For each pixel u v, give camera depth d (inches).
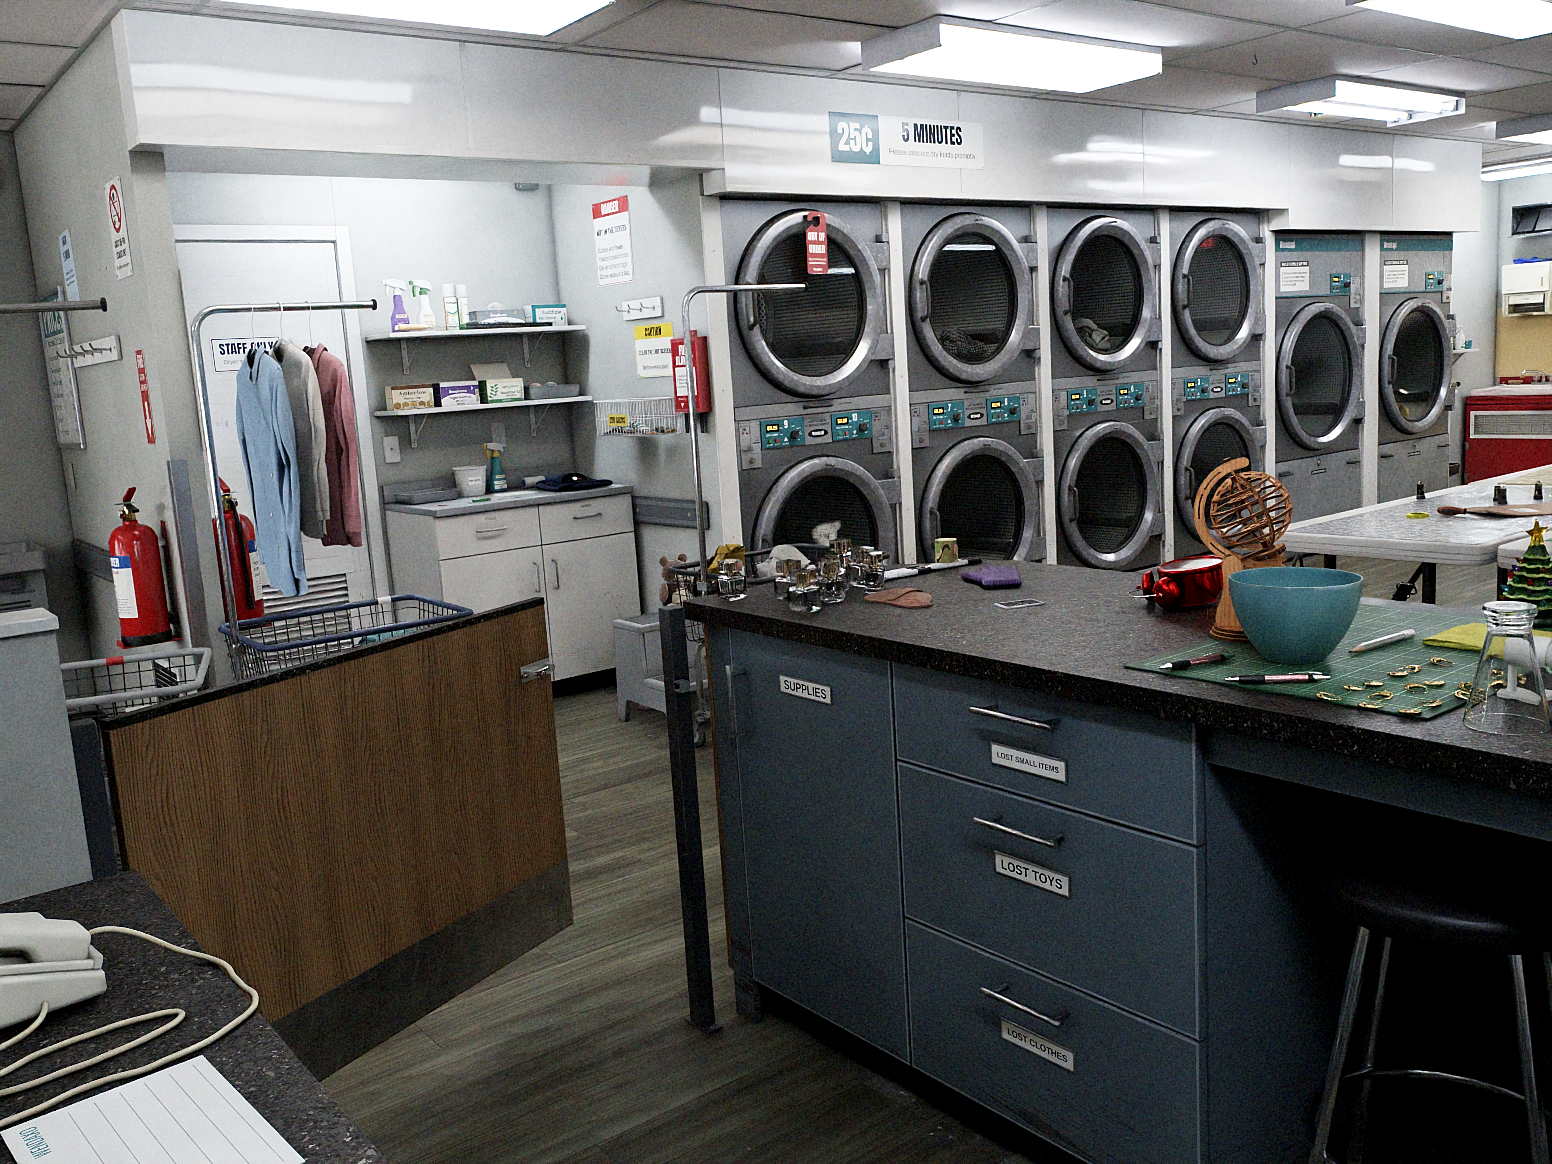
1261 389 297.62
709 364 208.77
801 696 99.50
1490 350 401.27
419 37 168.85
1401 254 332.51
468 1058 108.95
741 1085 102.19
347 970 98.02
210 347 207.34
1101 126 250.71
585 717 214.47
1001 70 194.12
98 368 185.81
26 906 53.37
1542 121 297.97
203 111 154.35
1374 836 76.16
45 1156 35.29
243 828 89.80
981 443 243.94
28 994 42.84
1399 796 63.84
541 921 116.93
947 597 102.71
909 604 99.80
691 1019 112.02
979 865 86.87
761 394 214.81
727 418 210.51
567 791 177.02
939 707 87.68
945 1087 96.68
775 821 104.82
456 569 212.51
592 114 185.14
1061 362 258.63
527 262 238.89
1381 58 222.87
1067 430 261.52
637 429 223.14
